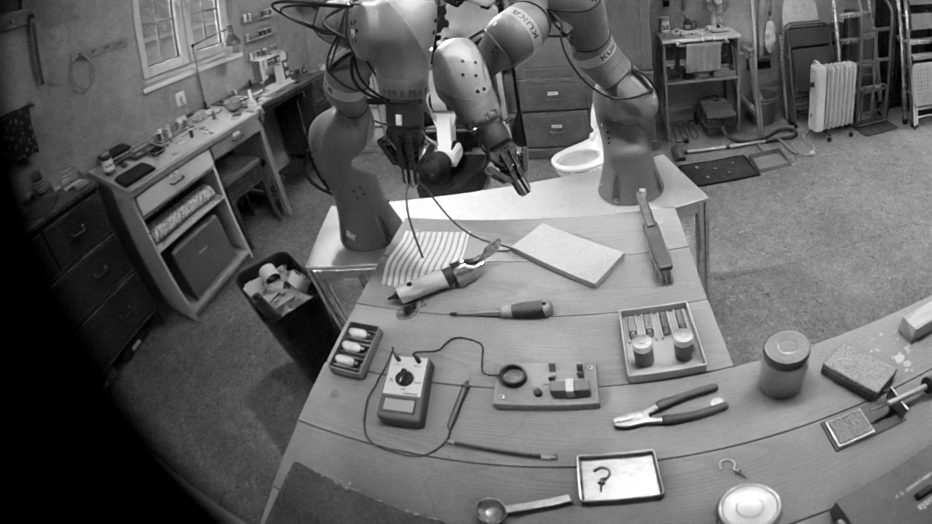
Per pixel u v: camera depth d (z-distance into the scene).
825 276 1.686
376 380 0.390
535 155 2.986
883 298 1.466
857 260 1.761
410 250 0.767
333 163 0.892
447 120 2.489
